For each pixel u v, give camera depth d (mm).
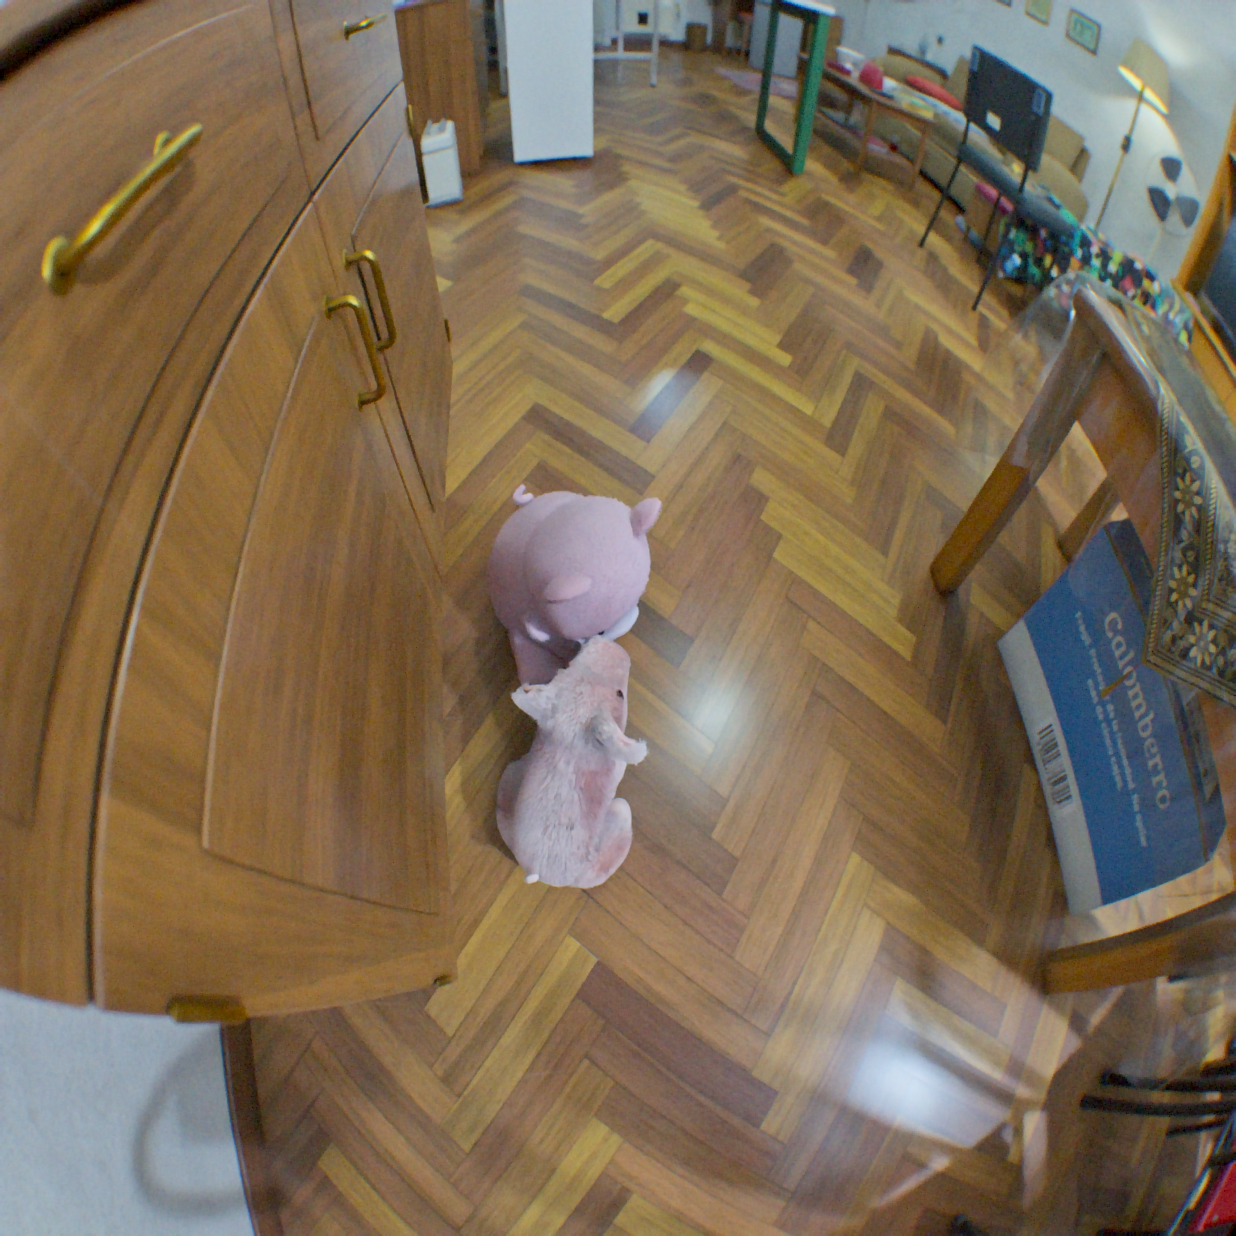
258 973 189
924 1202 408
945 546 860
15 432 72
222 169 184
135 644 146
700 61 3337
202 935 155
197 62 128
